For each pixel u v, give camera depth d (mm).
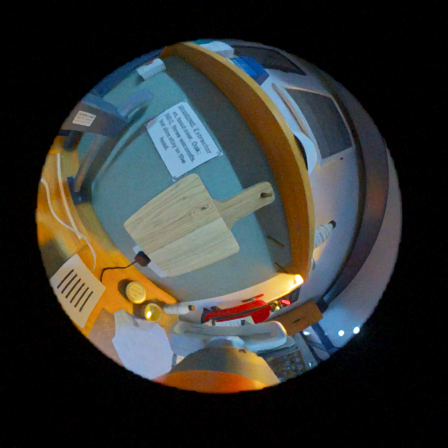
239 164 221
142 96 87
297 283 473
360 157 180
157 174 219
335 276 627
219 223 208
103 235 255
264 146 191
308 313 572
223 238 220
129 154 190
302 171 135
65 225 82
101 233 248
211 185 236
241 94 111
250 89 84
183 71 89
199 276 347
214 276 348
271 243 303
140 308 233
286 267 344
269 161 212
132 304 217
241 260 322
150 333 173
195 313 573
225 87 119
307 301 777
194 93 140
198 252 227
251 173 229
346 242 403
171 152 201
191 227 206
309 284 527
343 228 346
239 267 335
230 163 220
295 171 146
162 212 190
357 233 396
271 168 222
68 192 108
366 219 226
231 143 202
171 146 196
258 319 322
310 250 203
